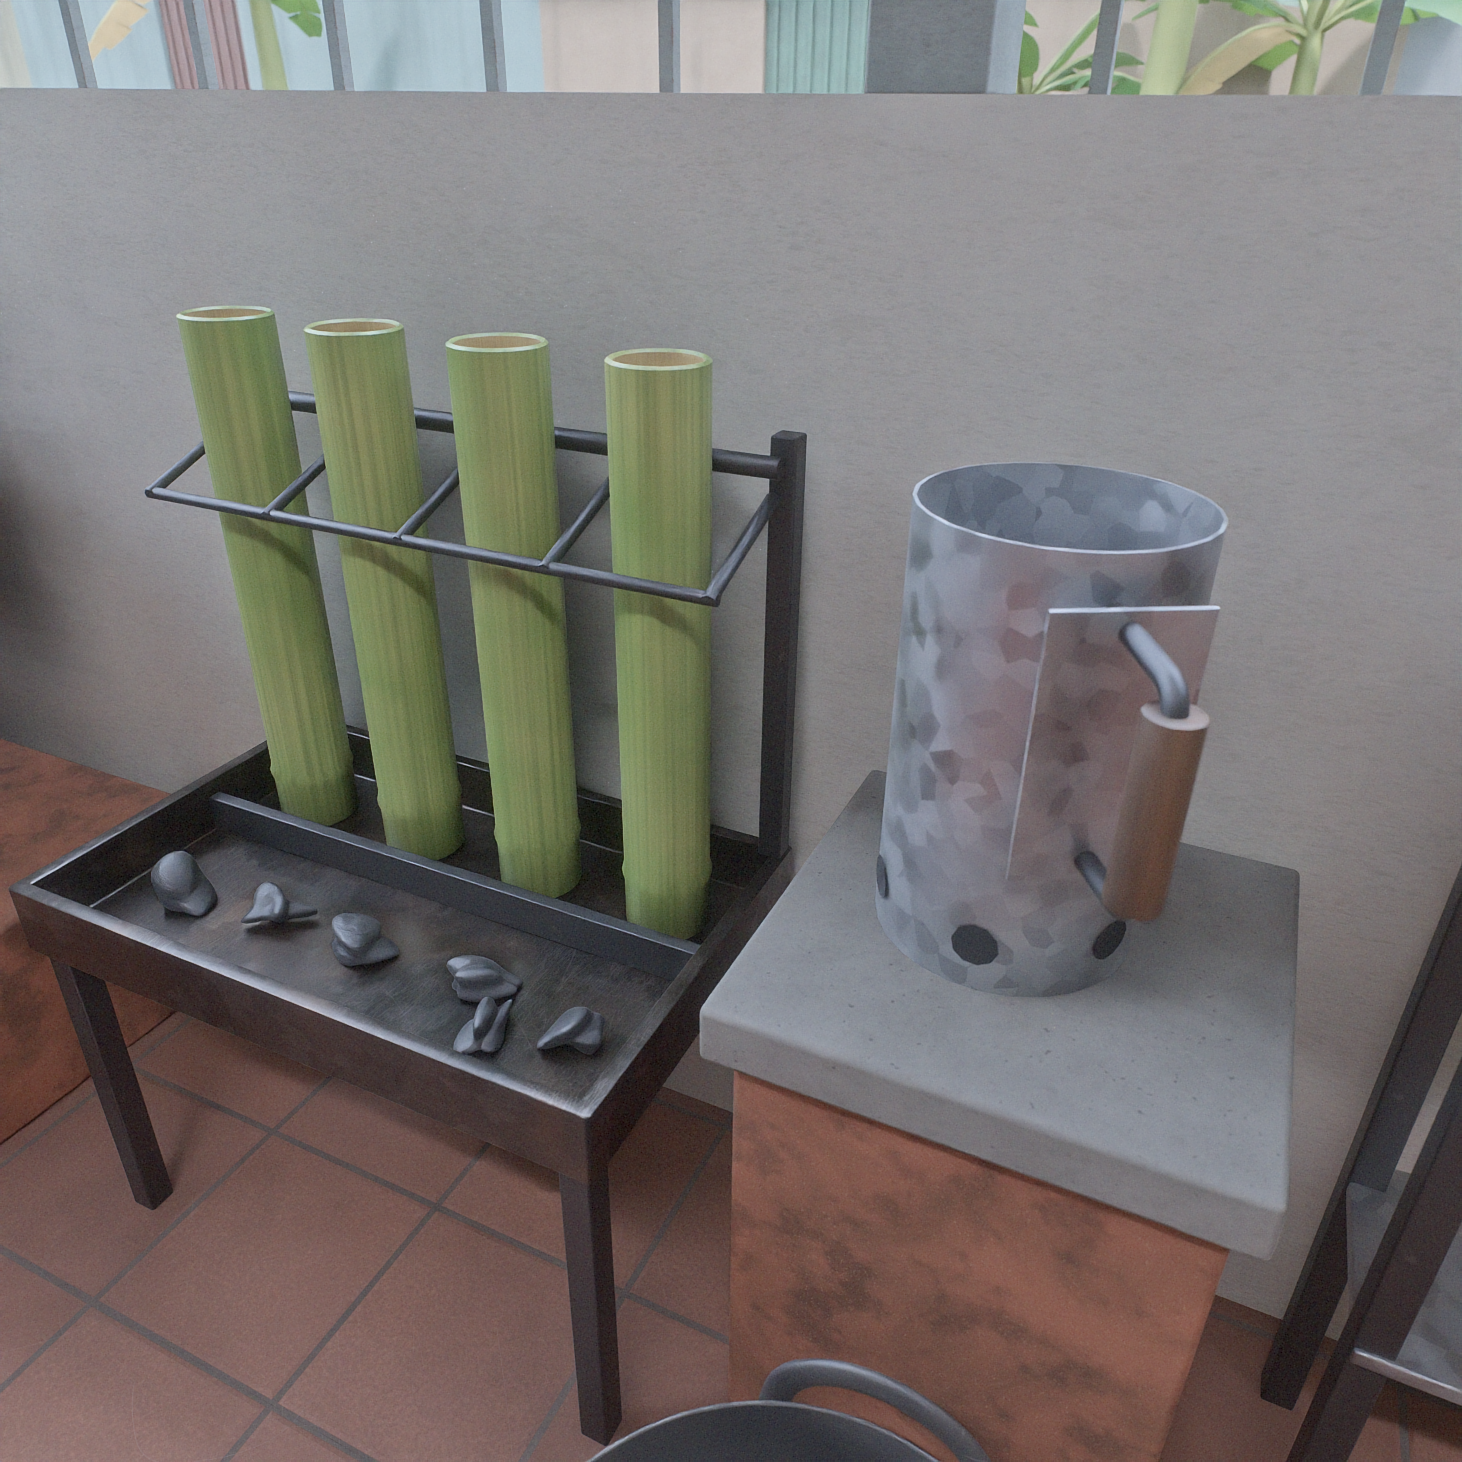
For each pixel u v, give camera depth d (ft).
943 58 2.240
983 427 2.403
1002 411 2.372
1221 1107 1.888
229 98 2.862
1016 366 2.321
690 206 2.470
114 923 2.686
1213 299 2.118
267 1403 2.856
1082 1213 1.955
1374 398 2.076
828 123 2.276
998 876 2.005
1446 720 2.260
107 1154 3.531
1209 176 2.038
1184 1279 1.919
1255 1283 3.084
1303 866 2.518
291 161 2.863
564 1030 2.505
